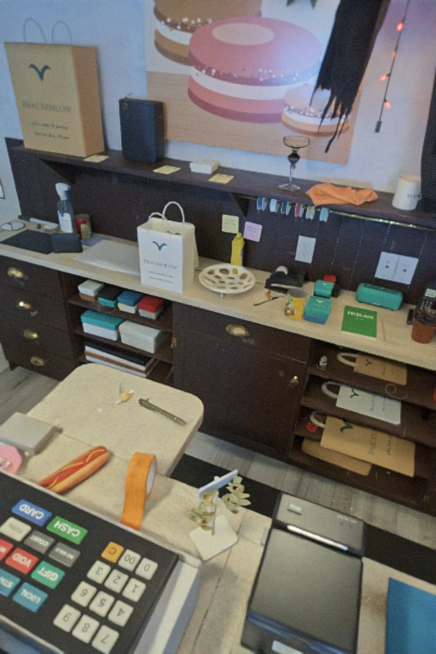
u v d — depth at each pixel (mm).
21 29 1835
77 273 1917
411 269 1708
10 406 2387
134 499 746
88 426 919
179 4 1519
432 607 646
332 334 1573
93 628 487
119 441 889
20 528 589
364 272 1791
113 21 1669
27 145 1881
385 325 1643
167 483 811
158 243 1674
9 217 2456
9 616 493
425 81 1384
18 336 2384
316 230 1779
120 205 2102
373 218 1543
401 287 1763
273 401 1885
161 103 1685
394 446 1898
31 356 2436
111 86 1809
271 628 531
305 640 510
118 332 2155
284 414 1889
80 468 799
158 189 1972
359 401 1852
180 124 1745
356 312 1690
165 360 2048
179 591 559
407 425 1764
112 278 1850
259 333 1710
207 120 1693
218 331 1789
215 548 707
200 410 975
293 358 1708
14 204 2387
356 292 1858
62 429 908
